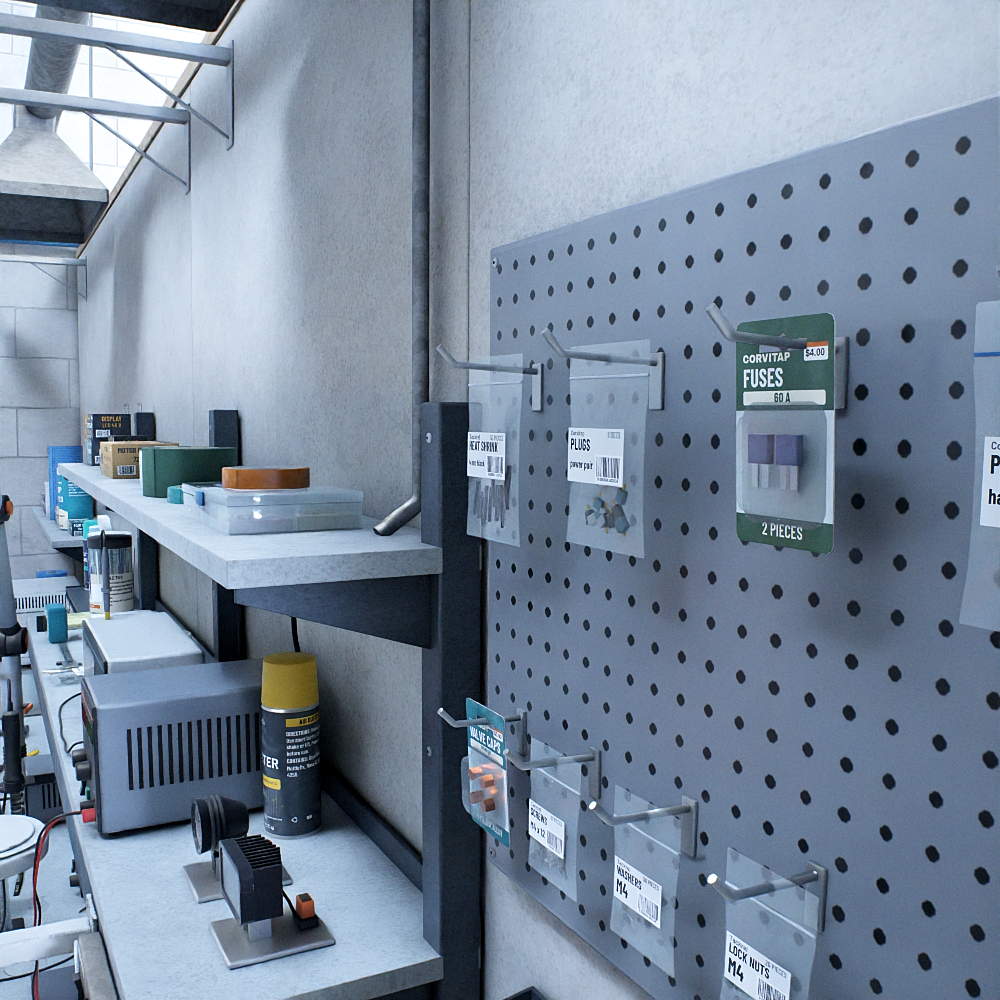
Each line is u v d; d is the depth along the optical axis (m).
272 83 1.367
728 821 0.542
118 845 1.055
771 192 0.496
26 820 1.283
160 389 2.261
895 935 0.442
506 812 0.712
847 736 0.465
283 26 1.314
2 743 2.625
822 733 0.479
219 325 1.700
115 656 1.270
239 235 1.556
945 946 0.418
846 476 0.461
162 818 1.094
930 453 0.419
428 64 0.873
